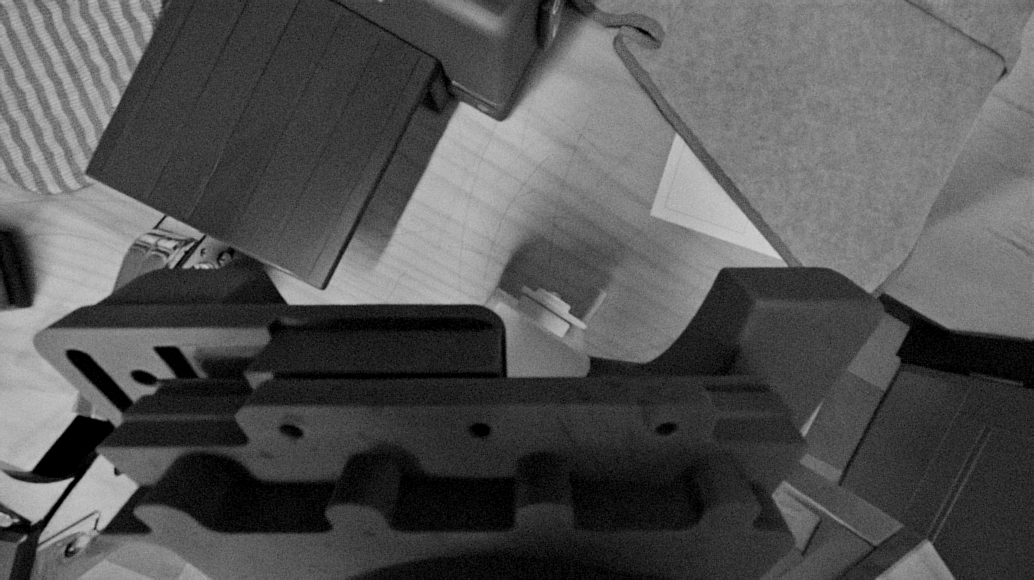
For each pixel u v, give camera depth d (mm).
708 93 229
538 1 156
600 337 235
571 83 226
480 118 223
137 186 172
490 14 139
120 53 204
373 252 223
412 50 178
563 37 225
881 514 295
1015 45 237
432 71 179
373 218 222
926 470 1044
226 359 52
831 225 240
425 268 225
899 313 1178
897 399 1191
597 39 226
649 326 238
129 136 170
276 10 172
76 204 209
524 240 229
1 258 201
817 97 235
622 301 235
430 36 164
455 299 228
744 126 232
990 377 1003
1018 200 604
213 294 53
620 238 233
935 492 1007
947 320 1099
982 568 879
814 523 1245
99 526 169
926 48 238
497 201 227
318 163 177
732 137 232
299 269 179
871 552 281
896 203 243
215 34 171
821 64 234
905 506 1049
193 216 174
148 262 166
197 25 170
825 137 236
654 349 239
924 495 1025
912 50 238
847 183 240
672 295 238
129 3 202
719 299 61
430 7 144
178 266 173
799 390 63
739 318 56
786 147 235
